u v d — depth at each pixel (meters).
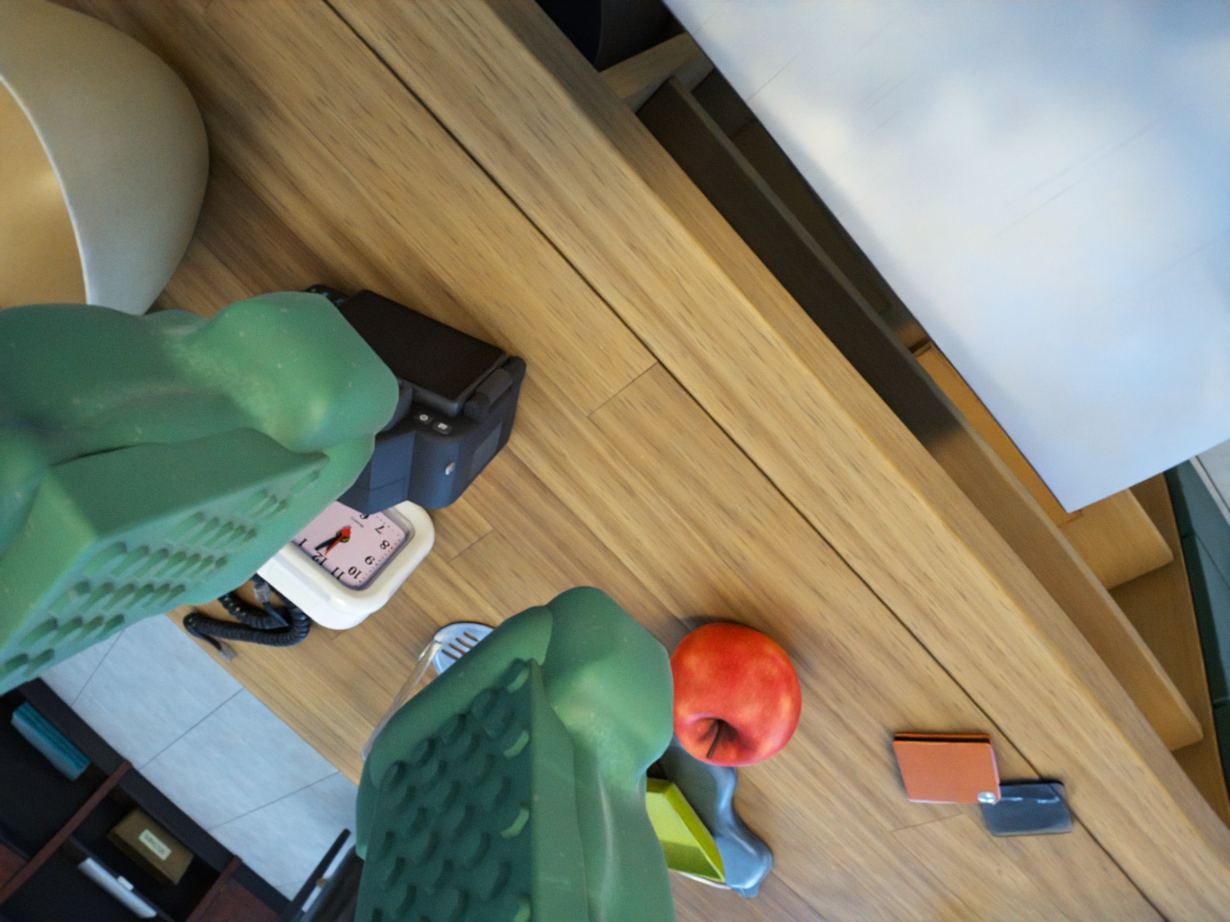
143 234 0.331
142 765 3.675
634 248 0.352
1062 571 0.656
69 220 0.424
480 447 0.390
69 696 3.596
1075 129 0.356
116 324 0.063
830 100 0.388
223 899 3.691
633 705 0.077
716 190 0.594
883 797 0.482
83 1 0.385
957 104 0.369
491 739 0.073
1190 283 0.369
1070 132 0.357
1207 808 0.441
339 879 0.424
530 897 0.055
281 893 3.905
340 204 0.396
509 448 0.442
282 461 0.067
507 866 0.059
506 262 0.379
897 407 0.633
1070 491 0.448
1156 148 0.345
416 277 0.403
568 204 0.352
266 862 3.718
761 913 0.601
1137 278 0.378
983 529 0.394
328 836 3.216
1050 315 0.403
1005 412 0.438
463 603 0.529
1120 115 0.345
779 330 0.352
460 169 0.362
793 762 0.494
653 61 0.537
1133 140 0.348
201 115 0.397
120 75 0.318
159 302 0.481
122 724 3.476
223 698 2.882
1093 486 0.441
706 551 0.429
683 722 0.415
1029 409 0.432
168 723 3.228
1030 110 0.359
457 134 0.354
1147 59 0.328
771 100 0.398
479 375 0.382
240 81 0.379
